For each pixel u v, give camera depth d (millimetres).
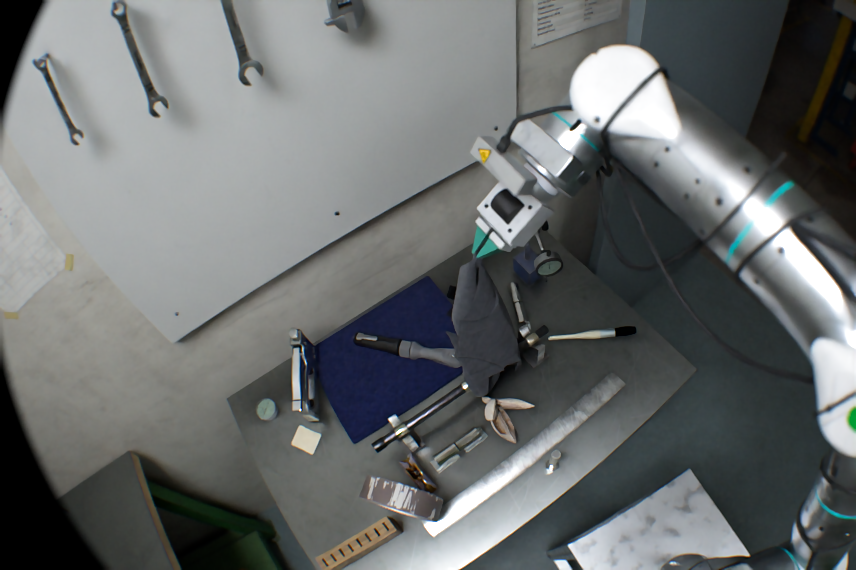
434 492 813
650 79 420
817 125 2843
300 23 595
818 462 1557
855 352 297
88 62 384
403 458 856
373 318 1057
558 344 1019
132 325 688
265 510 1485
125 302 654
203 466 1075
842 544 367
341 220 902
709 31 1055
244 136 647
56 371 570
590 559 803
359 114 778
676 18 938
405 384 955
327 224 882
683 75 1112
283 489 792
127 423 782
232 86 581
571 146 595
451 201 1141
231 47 542
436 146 952
